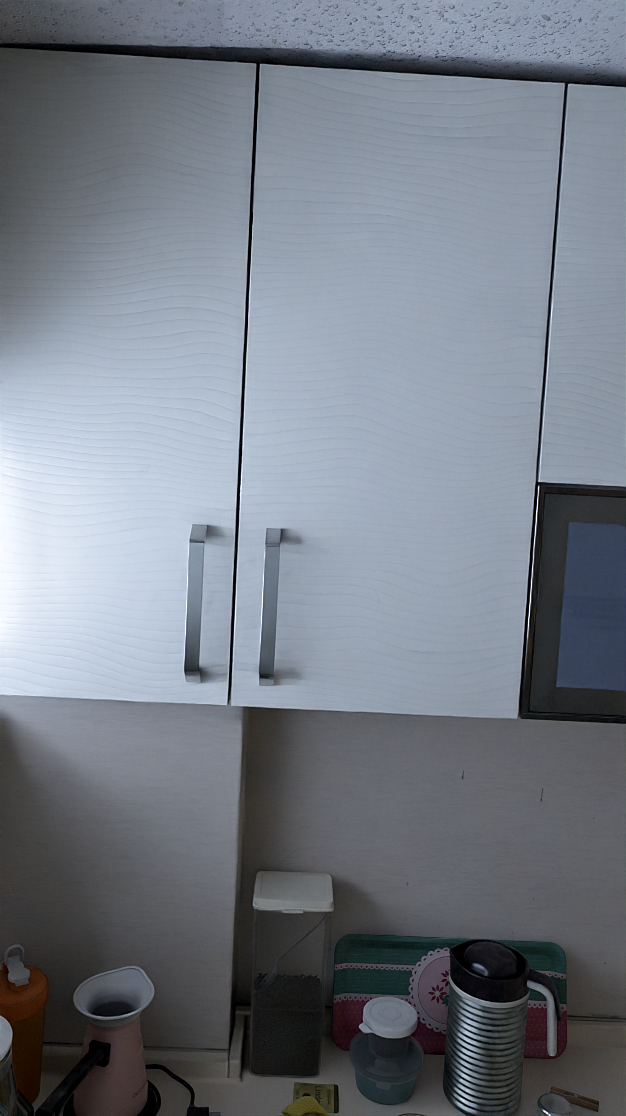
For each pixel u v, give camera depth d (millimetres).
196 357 1060
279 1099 1245
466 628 1095
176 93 1033
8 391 1060
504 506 1083
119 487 1072
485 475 1079
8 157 1036
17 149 1036
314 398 1067
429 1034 1380
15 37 1010
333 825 1393
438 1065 1339
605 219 1055
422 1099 1261
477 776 1390
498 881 1406
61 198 1041
